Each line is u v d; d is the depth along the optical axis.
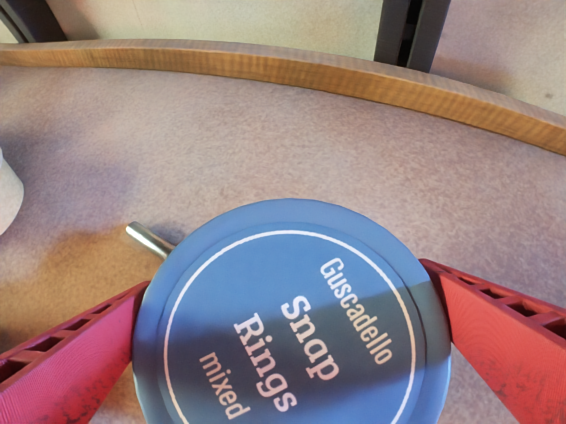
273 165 0.184
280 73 0.216
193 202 0.173
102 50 0.240
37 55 0.265
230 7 0.241
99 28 0.292
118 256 0.157
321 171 0.180
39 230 0.167
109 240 0.162
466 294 0.067
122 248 0.159
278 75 0.218
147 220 0.168
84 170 0.191
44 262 0.155
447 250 0.151
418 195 0.169
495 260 0.146
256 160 0.187
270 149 0.191
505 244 0.151
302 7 0.224
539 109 0.174
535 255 0.146
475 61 0.212
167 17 0.264
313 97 0.215
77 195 0.180
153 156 0.193
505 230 0.155
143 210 0.171
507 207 0.163
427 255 0.150
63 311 0.140
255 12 0.239
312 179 0.178
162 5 0.252
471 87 0.184
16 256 0.158
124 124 0.212
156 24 0.274
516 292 0.060
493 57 0.202
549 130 0.172
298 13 0.230
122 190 0.180
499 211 0.161
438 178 0.175
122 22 0.279
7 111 0.242
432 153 0.185
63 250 0.159
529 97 0.215
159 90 0.230
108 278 0.150
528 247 0.149
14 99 0.252
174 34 0.280
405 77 0.189
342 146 0.190
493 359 0.054
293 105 0.212
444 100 0.189
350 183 0.175
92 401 0.056
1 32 0.333
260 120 0.205
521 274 0.141
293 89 0.221
